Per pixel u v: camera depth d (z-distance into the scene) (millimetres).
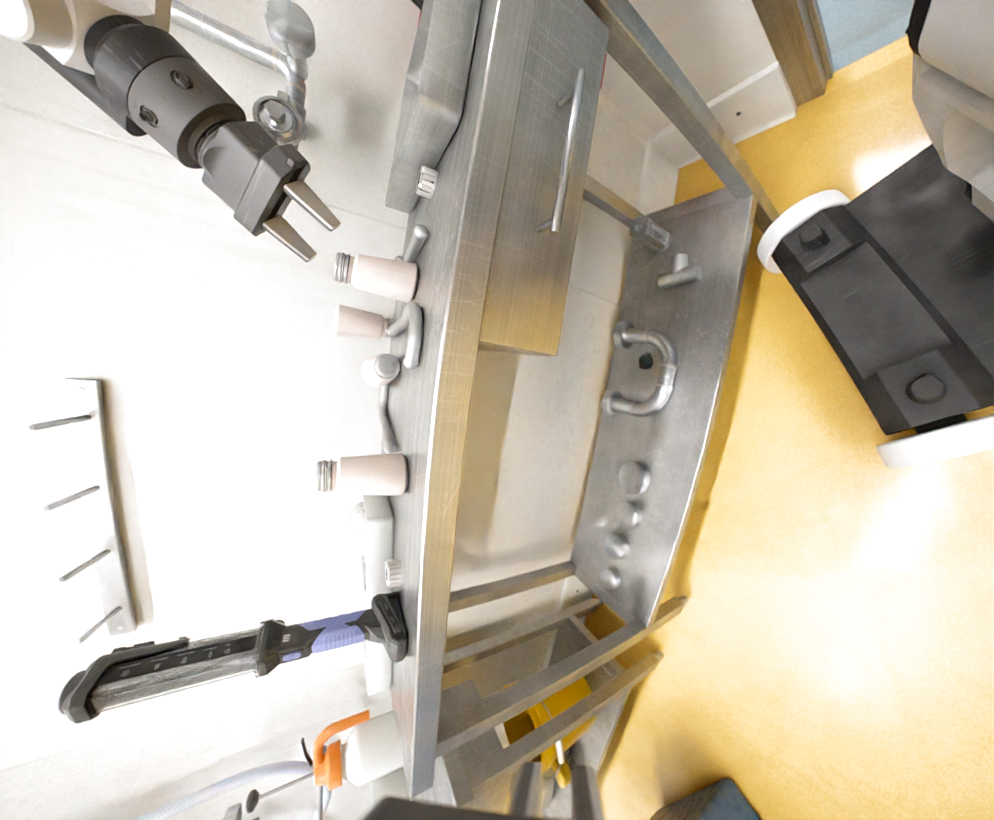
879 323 452
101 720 472
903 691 491
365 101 507
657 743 935
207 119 228
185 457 485
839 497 614
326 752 594
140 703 504
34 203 324
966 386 358
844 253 488
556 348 386
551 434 966
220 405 501
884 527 544
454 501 321
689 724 851
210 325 468
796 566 673
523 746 628
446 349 280
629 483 816
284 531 607
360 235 567
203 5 361
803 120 667
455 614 921
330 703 746
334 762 575
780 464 724
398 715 462
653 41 350
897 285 432
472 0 257
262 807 691
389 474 353
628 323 816
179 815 578
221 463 519
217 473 519
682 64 645
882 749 502
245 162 250
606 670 904
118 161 359
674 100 410
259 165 251
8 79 287
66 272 356
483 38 250
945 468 476
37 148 314
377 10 475
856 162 585
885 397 438
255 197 273
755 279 786
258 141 251
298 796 746
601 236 900
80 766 463
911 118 506
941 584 468
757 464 773
